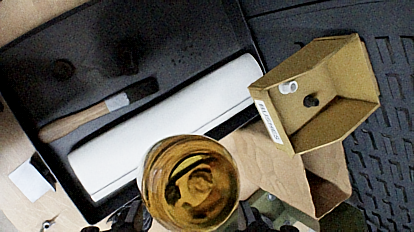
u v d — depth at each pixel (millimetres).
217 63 618
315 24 465
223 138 650
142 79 561
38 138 492
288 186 543
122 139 512
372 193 585
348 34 425
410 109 405
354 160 576
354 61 430
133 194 545
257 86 413
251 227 211
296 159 489
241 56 604
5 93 456
